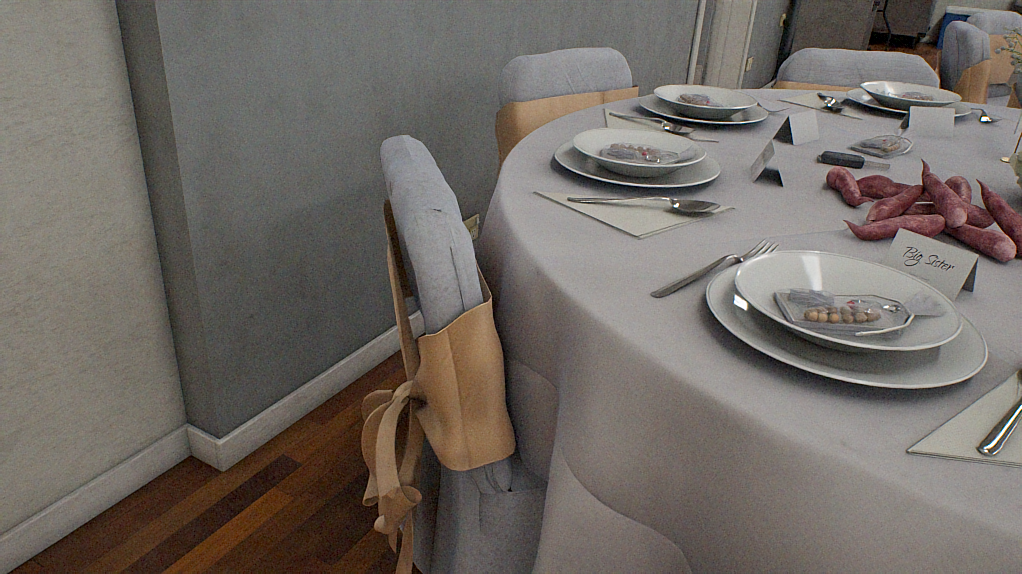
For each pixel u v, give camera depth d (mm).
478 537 952
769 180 1146
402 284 1225
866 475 541
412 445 1010
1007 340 729
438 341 798
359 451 1671
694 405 637
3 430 1265
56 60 1179
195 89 1294
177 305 1469
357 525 1473
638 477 700
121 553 1381
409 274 1175
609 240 903
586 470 724
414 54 1791
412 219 799
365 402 1120
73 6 1179
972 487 532
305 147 1560
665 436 672
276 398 1692
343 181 1692
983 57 2572
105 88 1259
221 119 1358
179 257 1407
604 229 934
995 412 613
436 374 815
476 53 2020
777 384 639
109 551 1384
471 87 2044
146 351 1473
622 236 917
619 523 727
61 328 1306
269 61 1418
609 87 1834
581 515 737
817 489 557
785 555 575
